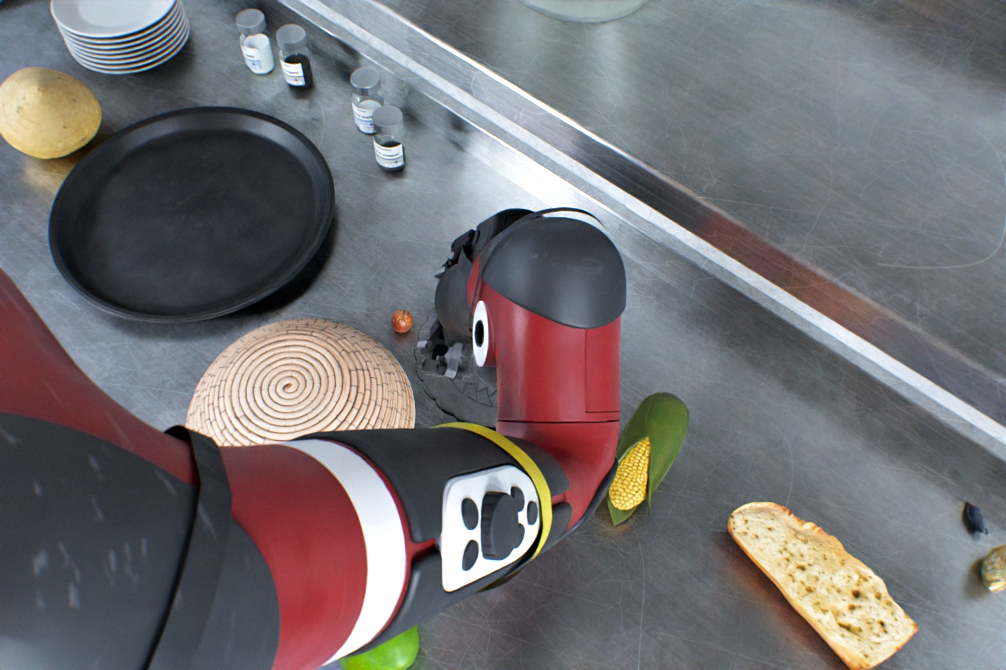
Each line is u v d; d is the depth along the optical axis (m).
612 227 1.086
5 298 0.279
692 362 1.025
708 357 1.029
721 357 1.030
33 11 1.325
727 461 0.959
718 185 0.560
